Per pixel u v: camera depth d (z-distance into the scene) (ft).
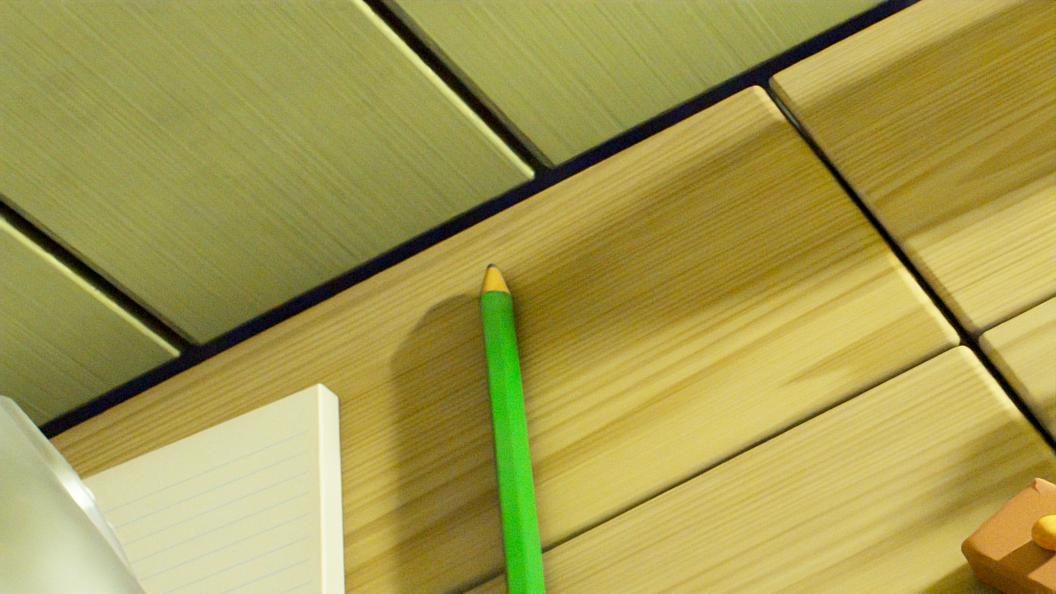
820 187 1.583
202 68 1.560
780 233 1.559
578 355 1.543
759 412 1.420
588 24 1.644
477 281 1.663
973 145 1.550
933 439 1.338
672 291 1.557
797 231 1.553
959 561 1.253
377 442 1.557
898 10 1.774
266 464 1.549
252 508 1.516
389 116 1.640
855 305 1.465
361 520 1.496
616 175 1.700
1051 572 1.167
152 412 1.700
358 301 1.706
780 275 1.522
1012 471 1.291
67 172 1.581
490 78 1.647
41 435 0.443
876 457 1.346
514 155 1.706
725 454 1.407
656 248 1.605
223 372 1.704
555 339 1.568
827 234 1.537
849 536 1.303
